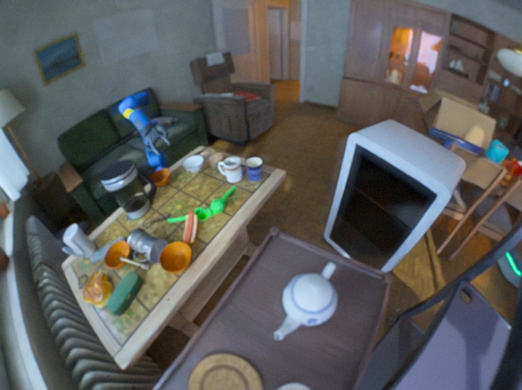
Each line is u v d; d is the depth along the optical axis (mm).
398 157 709
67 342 342
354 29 2052
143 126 807
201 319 1071
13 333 205
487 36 1194
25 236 681
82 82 1345
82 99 1430
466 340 371
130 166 681
